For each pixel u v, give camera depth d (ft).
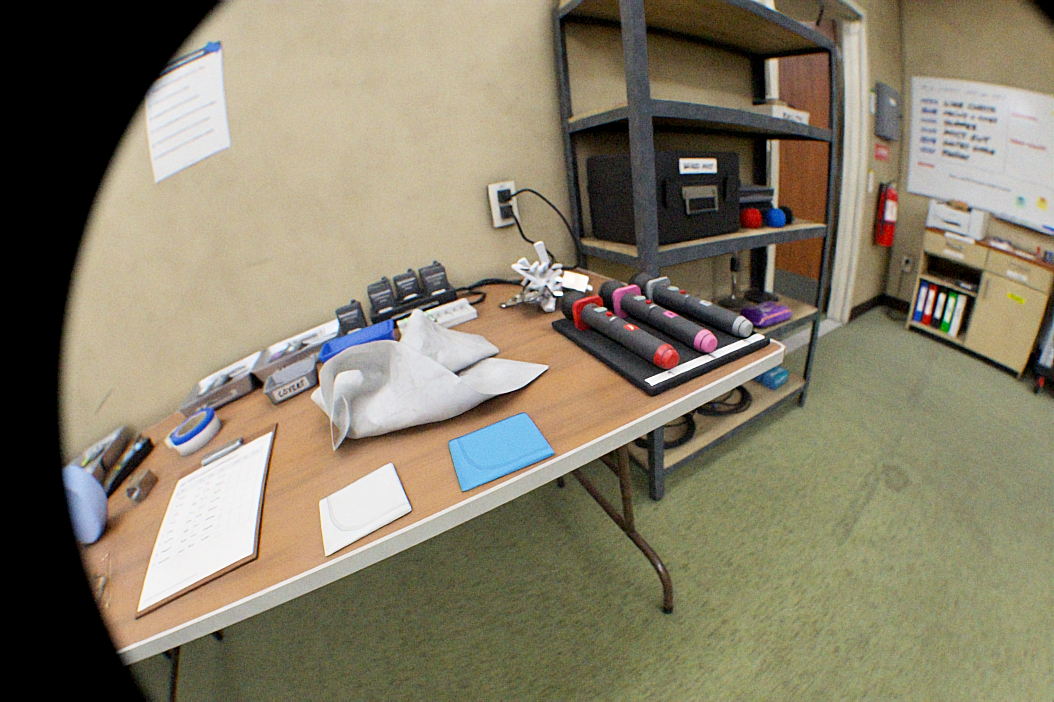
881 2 4.333
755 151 4.332
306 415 1.649
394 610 3.087
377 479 1.215
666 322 1.875
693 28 2.852
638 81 2.070
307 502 1.130
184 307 1.711
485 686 2.539
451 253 2.984
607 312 1.907
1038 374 5.027
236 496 1.115
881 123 5.625
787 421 5.228
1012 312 5.249
